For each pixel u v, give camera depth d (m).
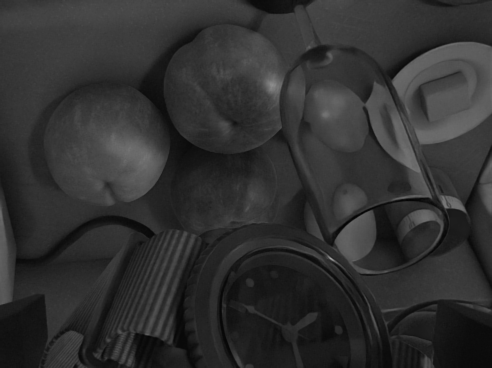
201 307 0.109
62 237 0.579
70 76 0.458
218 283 0.114
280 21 0.454
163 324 0.110
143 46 0.450
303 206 0.602
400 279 0.608
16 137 0.489
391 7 0.460
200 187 0.473
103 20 0.431
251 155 0.486
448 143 0.573
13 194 0.531
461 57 0.489
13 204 0.539
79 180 0.429
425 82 0.510
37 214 0.552
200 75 0.404
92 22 0.430
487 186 0.624
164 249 0.120
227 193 0.470
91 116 0.419
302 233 0.129
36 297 0.125
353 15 0.460
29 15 0.419
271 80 0.405
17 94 0.461
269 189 0.485
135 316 0.111
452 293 0.600
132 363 0.116
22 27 0.425
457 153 0.584
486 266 0.621
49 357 0.138
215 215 0.477
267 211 0.495
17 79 0.453
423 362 0.132
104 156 0.419
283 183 0.575
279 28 0.458
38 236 0.572
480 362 0.113
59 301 0.575
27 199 0.538
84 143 0.417
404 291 0.599
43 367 0.139
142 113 0.434
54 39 0.435
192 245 0.121
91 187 0.434
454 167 0.598
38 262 0.585
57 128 0.428
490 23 0.485
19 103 0.467
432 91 0.501
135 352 0.117
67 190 0.441
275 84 0.408
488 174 0.613
